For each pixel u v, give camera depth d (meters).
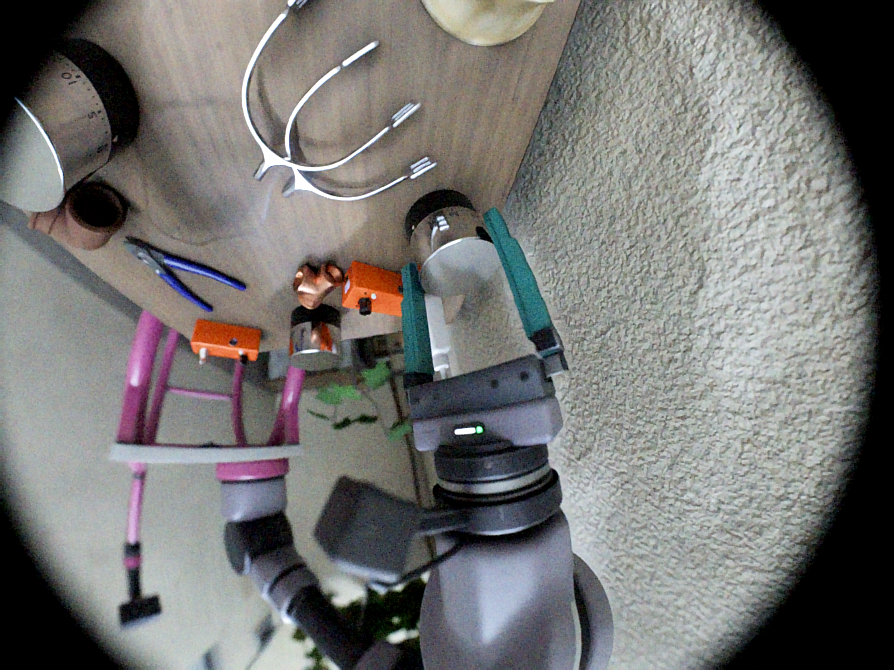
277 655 0.554
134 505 0.259
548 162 0.157
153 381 0.650
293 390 0.498
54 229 0.053
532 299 0.109
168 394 0.720
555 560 0.060
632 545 0.097
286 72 0.079
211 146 0.096
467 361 0.428
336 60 0.082
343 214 0.174
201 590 0.457
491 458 0.083
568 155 0.136
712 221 0.061
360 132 0.122
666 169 0.075
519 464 0.080
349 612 0.874
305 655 0.502
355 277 0.211
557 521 0.072
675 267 0.084
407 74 0.097
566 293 0.170
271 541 0.312
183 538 0.521
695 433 0.073
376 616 0.827
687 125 0.057
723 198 0.053
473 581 0.061
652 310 0.100
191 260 0.158
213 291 0.199
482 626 0.050
